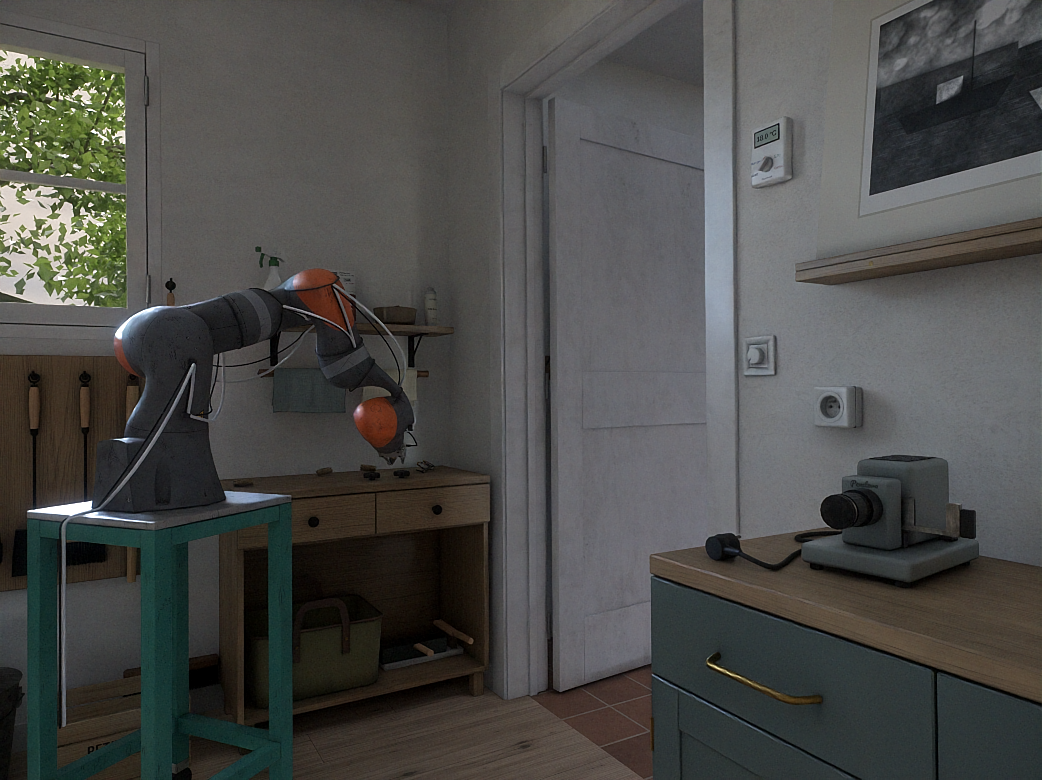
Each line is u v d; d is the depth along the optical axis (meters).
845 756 0.807
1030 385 1.032
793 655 0.867
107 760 1.649
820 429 1.334
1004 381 1.062
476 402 2.579
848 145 1.244
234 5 2.395
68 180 2.166
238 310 1.715
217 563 2.355
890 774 0.761
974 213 1.047
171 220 2.294
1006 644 0.703
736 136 1.508
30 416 2.062
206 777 1.926
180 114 2.310
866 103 1.222
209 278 2.349
